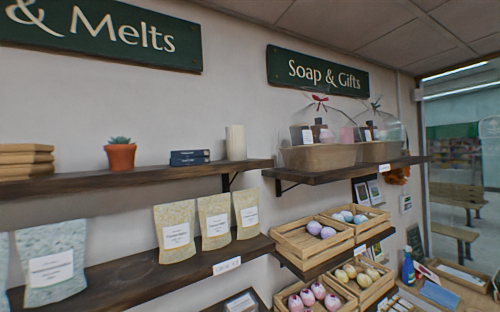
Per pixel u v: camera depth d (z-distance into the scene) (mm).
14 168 337
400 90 1434
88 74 512
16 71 446
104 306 363
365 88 1130
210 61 685
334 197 1016
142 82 575
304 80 874
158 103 596
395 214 1350
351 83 1060
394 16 799
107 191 526
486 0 737
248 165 507
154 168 437
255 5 693
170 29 587
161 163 597
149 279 433
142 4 580
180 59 599
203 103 669
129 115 557
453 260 2731
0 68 433
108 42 507
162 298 589
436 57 1225
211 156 679
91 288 414
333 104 1030
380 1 710
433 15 808
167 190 603
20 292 415
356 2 707
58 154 478
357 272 959
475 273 1285
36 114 460
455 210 4613
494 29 942
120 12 522
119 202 540
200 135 661
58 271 381
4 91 435
